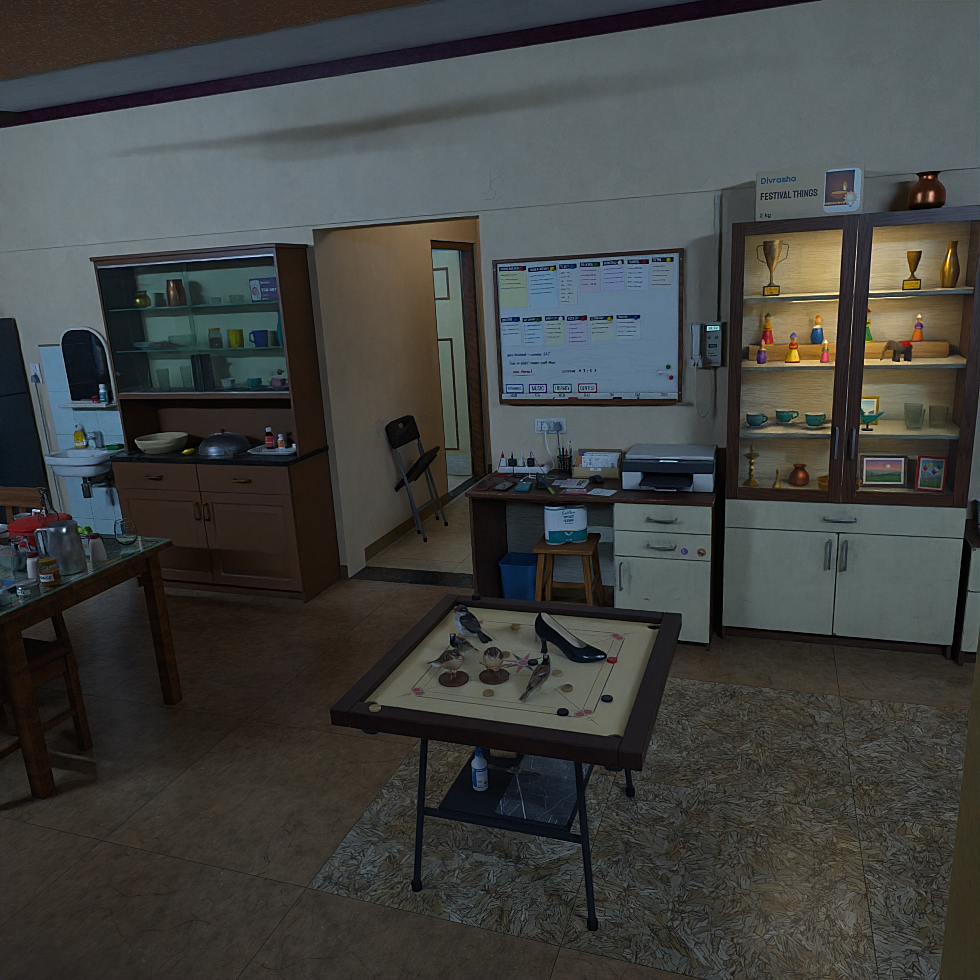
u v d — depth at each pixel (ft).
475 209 13.640
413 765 9.982
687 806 8.938
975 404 10.817
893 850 8.101
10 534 11.117
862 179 10.764
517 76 12.853
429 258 20.156
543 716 7.021
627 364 13.482
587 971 6.885
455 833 8.705
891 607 11.874
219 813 9.259
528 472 14.180
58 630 12.729
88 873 8.399
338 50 13.145
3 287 17.573
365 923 7.537
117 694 12.202
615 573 12.653
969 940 0.946
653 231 12.829
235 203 15.114
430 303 20.318
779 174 11.026
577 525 13.207
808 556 12.078
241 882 8.151
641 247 12.954
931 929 7.123
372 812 9.129
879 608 11.935
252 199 14.975
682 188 12.482
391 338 18.340
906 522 11.496
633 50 12.202
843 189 10.858
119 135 15.557
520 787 7.981
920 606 11.735
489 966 6.989
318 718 11.202
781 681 11.519
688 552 12.171
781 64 11.612
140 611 15.419
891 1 10.991
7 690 9.613
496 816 7.582
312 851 8.546
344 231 16.189
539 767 8.291
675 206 12.624
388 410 18.335
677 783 9.349
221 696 11.968
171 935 7.520
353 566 16.730
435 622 8.967
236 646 13.648
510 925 7.421
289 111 14.280
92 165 15.940
